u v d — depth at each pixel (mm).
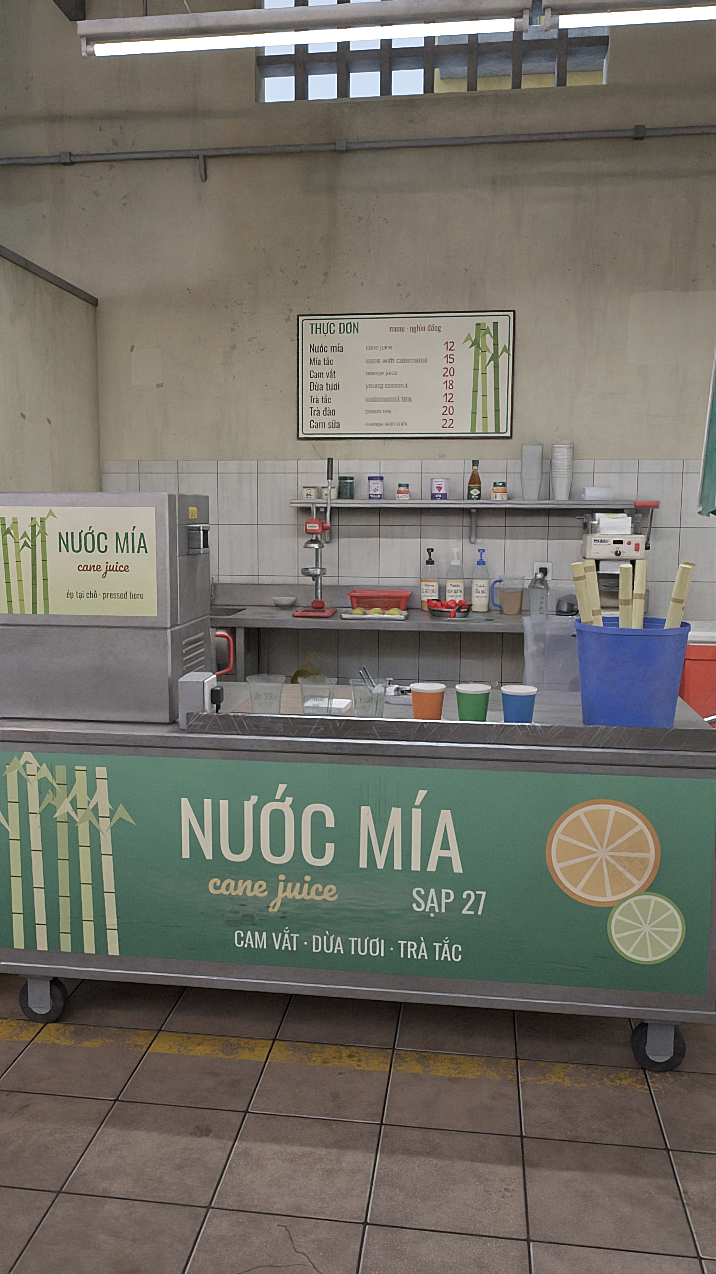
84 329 4605
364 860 2253
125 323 4725
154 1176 1936
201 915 2326
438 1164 1975
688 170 4300
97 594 2341
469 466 4589
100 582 2337
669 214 4333
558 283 4434
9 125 4678
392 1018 2543
